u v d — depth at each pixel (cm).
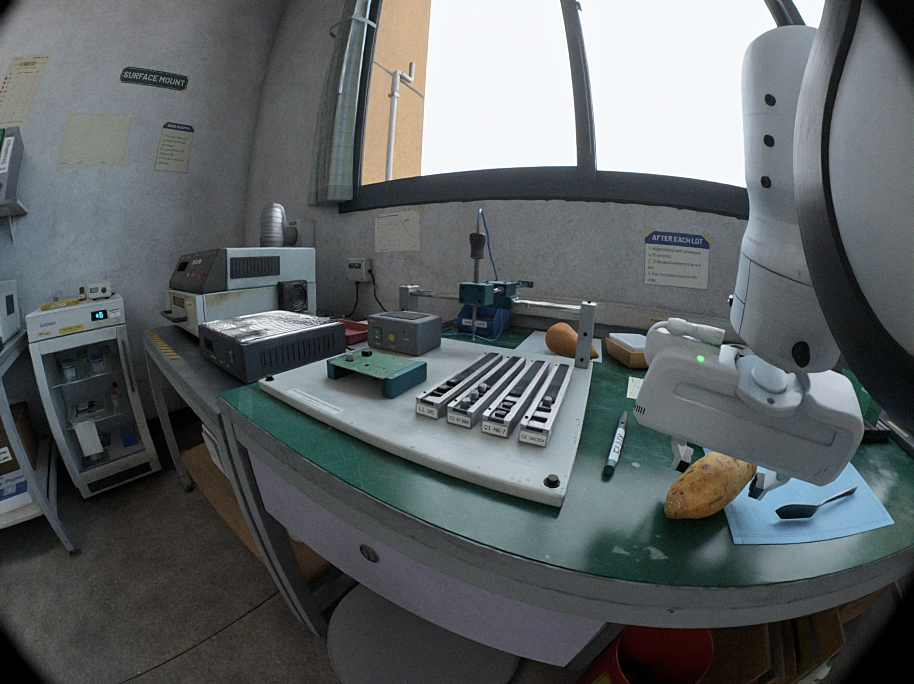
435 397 35.5
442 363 52.7
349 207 122.6
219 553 69.9
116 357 100.1
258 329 58.7
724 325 62.3
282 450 28.5
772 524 12.1
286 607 58.3
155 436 122.5
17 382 45.0
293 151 137.2
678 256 69.1
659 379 18.7
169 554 59.7
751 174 9.7
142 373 117.9
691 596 10.6
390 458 28.0
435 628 30.3
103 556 41.4
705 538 14.3
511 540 18.2
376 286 120.2
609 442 30.2
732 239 59.8
